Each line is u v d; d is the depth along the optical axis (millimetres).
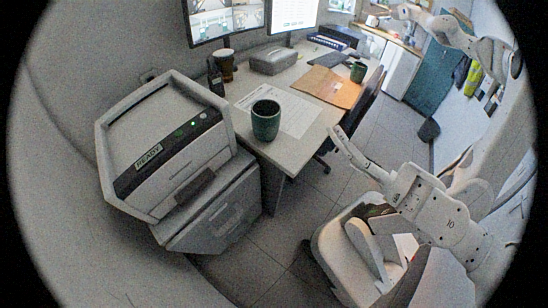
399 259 529
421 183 210
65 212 150
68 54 166
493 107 367
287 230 1011
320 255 626
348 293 487
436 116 1619
